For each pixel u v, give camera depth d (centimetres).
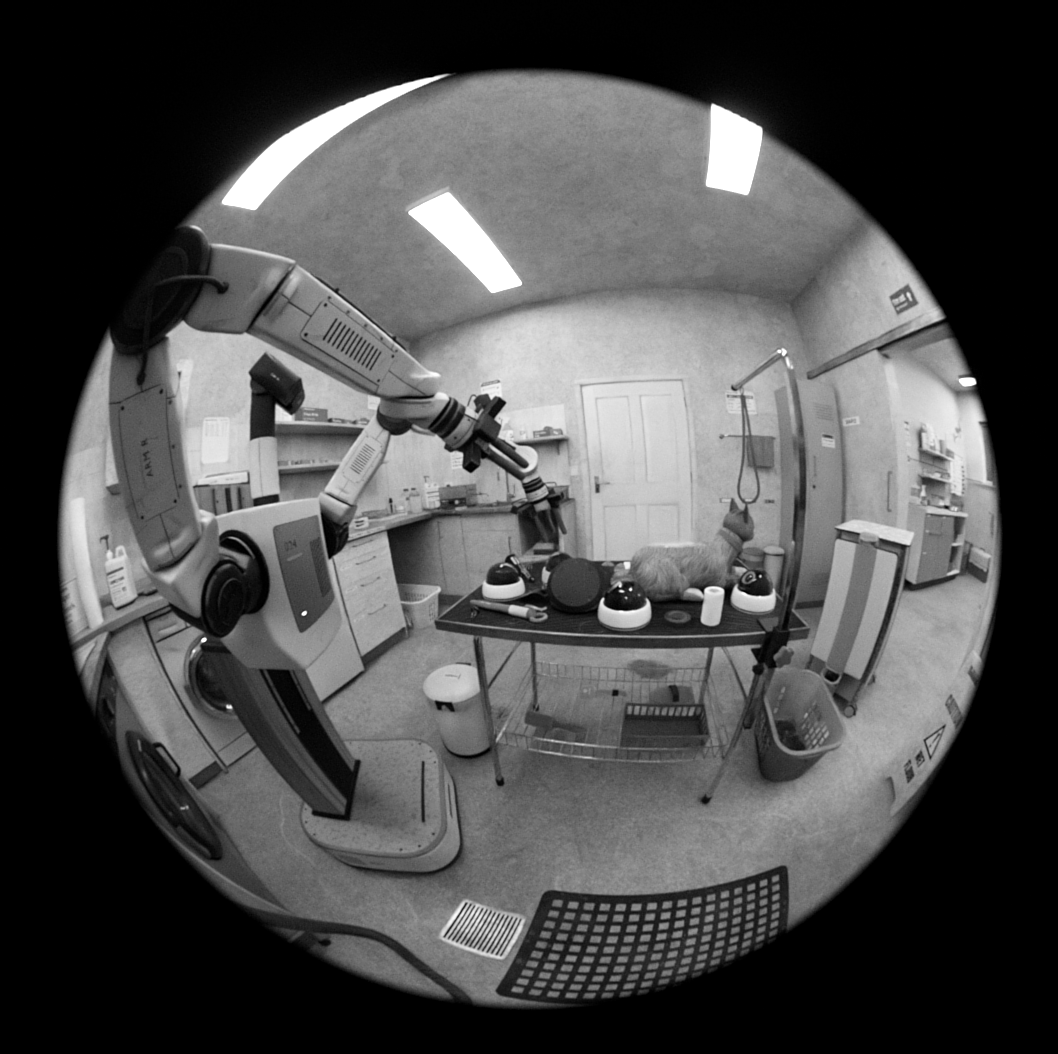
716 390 199.2
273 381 34.2
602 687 143.3
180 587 14.5
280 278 11.0
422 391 35.3
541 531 91.8
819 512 150.7
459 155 47.0
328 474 198.4
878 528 69.4
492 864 51.9
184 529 14.9
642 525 247.6
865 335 64.1
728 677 127.6
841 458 133.3
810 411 136.7
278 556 37.0
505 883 44.3
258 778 59.9
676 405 214.8
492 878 46.1
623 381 223.7
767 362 38.6
